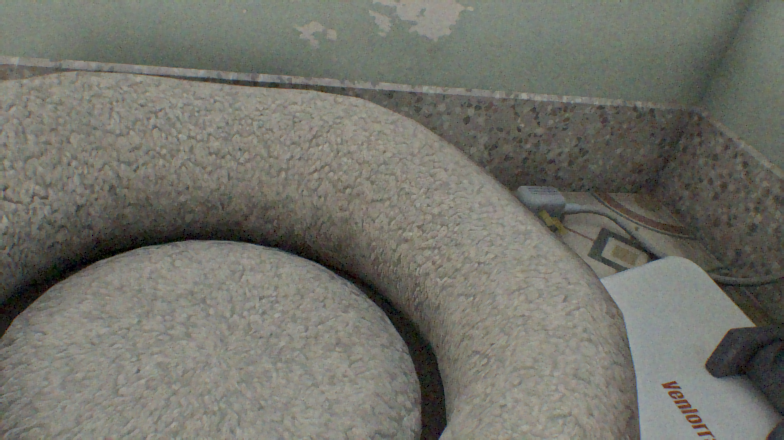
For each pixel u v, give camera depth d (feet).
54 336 1.082
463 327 1.115
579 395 0.872
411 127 1.366
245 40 1.561
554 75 1.860
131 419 0.989
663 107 2.029
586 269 1.146
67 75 1.237
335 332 1.216
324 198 1.383
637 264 1.886
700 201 2.052
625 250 1.932
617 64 1.895
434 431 1.246
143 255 1.293
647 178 2.201
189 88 1.371
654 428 1.247
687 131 2.101
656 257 1.919
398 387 1.169
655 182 2.223
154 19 1.477
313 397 1.089
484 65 1.779
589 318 0.979
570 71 1.867
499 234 1.198
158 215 1.377
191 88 1.374
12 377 1.024
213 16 1.507
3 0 1.372
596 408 0.874
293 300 1.261
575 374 0.899
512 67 1.807
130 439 0.963
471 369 1.036
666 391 1.333
